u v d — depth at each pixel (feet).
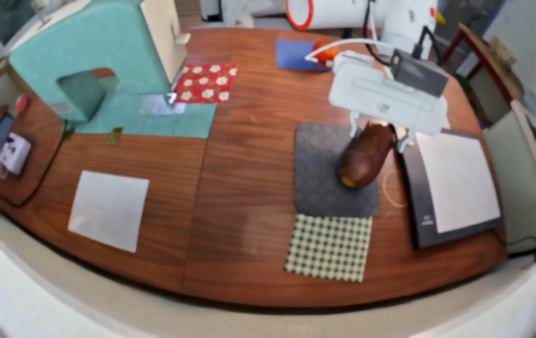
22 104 1.206
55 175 1.026
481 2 3.999
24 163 1.035
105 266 0.844
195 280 0.876
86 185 1.021
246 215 1.023
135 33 0.601
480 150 1.231
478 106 4.013
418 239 0.930
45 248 0.823
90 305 0.266
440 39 7.178
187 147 1.160
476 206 1.007
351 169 0.948
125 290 0.788
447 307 0.603
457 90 1.628
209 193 1.058
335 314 0.873
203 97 1.311
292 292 0.876
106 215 0.962
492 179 1.116
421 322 0.538
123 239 0.920
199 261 0.916
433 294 0.912
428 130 0.887
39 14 0.402
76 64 0.684
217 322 0.689
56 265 0.655
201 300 0.995
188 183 1.074
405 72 0.594
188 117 1.245
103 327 0.231
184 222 0.989
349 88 0.936
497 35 2.947
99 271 0.944
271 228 1.002
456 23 5.907
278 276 0.908
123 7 0.485
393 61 0.657
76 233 0.892
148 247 0.920
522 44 2.032
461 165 1.144
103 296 0.591
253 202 1.051
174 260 0.907
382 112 0.935
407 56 0.580
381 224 1.024
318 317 0.839
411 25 0.630
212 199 1.046
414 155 1.150
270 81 1.396
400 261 0.936
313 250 0.962
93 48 0.623
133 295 0.757
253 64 1.467
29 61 0.551
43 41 0.483
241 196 1.061
